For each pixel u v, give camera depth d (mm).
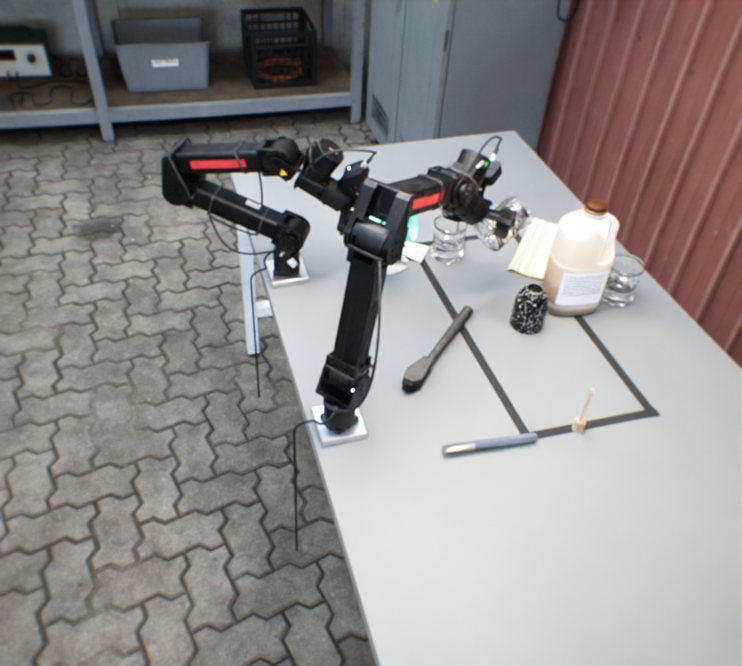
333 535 2067
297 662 1813
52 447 2263
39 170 3434
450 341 1557
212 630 1859
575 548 1219
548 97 2945
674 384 1513
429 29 2744
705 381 1524
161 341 2622
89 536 2044
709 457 1377
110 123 3600
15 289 2798
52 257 2954
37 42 3671
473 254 1821
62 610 1887
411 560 1186
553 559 1202
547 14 2667
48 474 2187
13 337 2606
